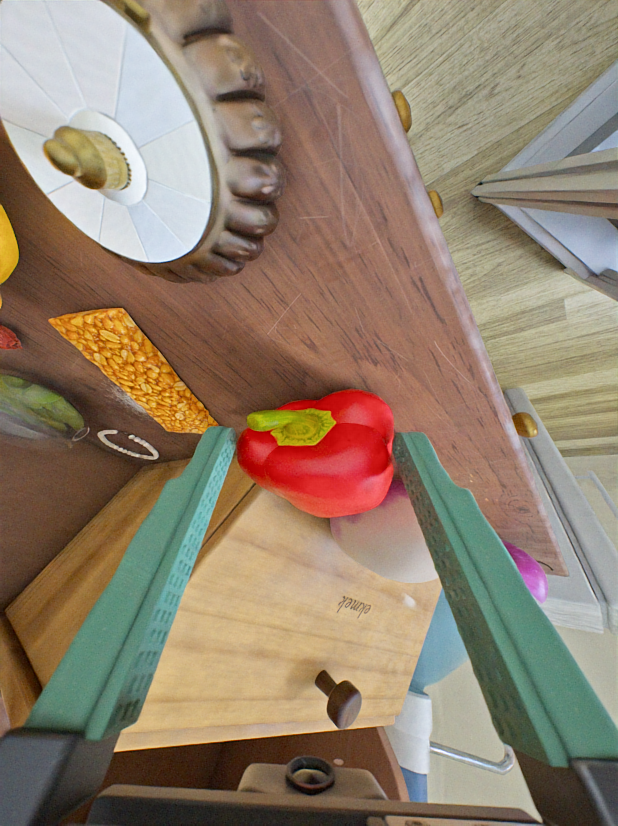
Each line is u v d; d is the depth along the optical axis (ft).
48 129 0.189
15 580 0.832
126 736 0.429
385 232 0.271
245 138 0.182
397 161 0.229
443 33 1.520
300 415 0.341
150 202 0.212
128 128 0.178
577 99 1.376
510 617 0.193
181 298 0.398
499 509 0.714
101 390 0.697
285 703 0.599
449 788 2.309
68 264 0.396
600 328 2.574
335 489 0.346
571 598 1.656
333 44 0.188
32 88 0.173
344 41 0.187
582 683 0.165
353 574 0.752
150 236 0.234
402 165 0.230
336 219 0.272
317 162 0.240
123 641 0.180
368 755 0.901
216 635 0.505
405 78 1.674
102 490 1.073
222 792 0.172
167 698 0.451
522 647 0.179
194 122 0.168
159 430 0.822
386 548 0.510
